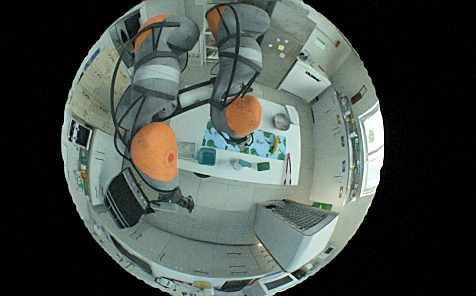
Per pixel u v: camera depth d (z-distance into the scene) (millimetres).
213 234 1229
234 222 1304
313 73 1142
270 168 796
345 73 750
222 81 277
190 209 362
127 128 669
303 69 1176
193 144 776
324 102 1396
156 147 199
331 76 1287
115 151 1095
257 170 786
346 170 759
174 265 464
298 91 1709
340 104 961
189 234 1196
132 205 631
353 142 813
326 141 1344
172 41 197
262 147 832
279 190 1458
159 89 188
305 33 532
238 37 119
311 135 1749
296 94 1813
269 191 1449
